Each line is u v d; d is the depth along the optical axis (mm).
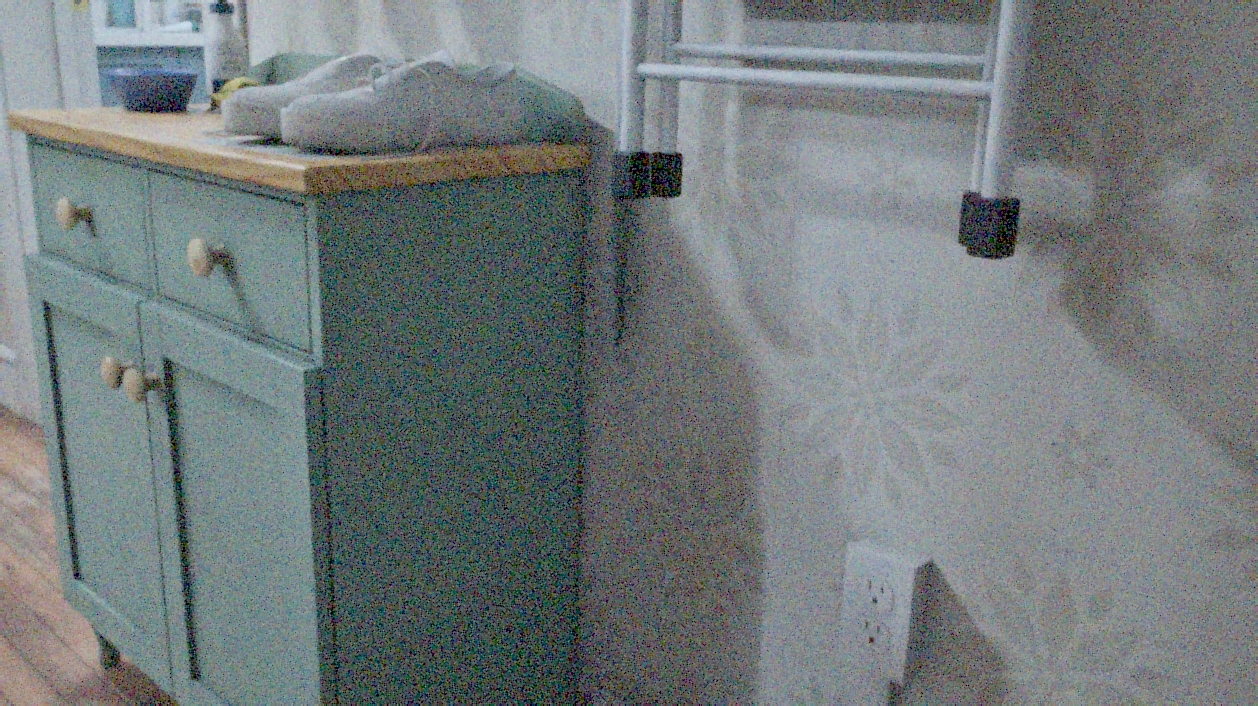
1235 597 862
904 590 1031
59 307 1489
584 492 1366
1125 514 910
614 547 1346
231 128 1151
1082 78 875
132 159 1283
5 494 2290
